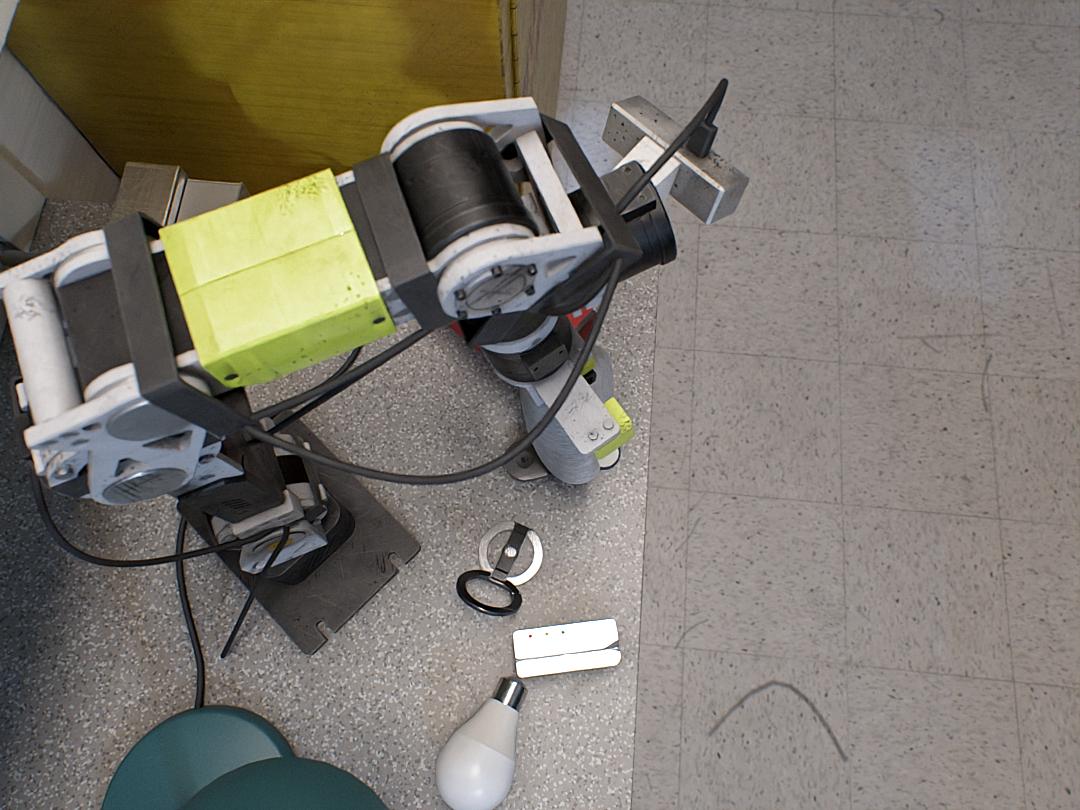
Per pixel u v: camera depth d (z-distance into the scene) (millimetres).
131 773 641
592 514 724
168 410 331
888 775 1493
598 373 624
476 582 706
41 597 704
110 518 724
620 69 1973
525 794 655
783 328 1764
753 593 1592
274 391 760
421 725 671
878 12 2021
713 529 1631
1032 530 1629
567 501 728
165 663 687
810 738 1512
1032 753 1504
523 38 886
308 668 685
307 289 336
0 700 678
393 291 343
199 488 460
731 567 1607
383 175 350
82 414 320
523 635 662
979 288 1791
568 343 500
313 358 361
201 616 698
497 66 722
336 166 894
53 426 321
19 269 341
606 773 659
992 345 1750
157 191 654
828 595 1591
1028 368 1734
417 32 692
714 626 1573
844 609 1583
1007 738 1512
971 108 1934
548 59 1398
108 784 659
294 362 357
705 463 1672
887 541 1623
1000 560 1611
